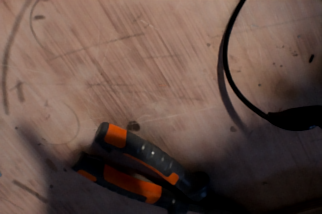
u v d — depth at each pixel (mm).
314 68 332
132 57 344
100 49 343
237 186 409
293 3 306
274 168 392
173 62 343
